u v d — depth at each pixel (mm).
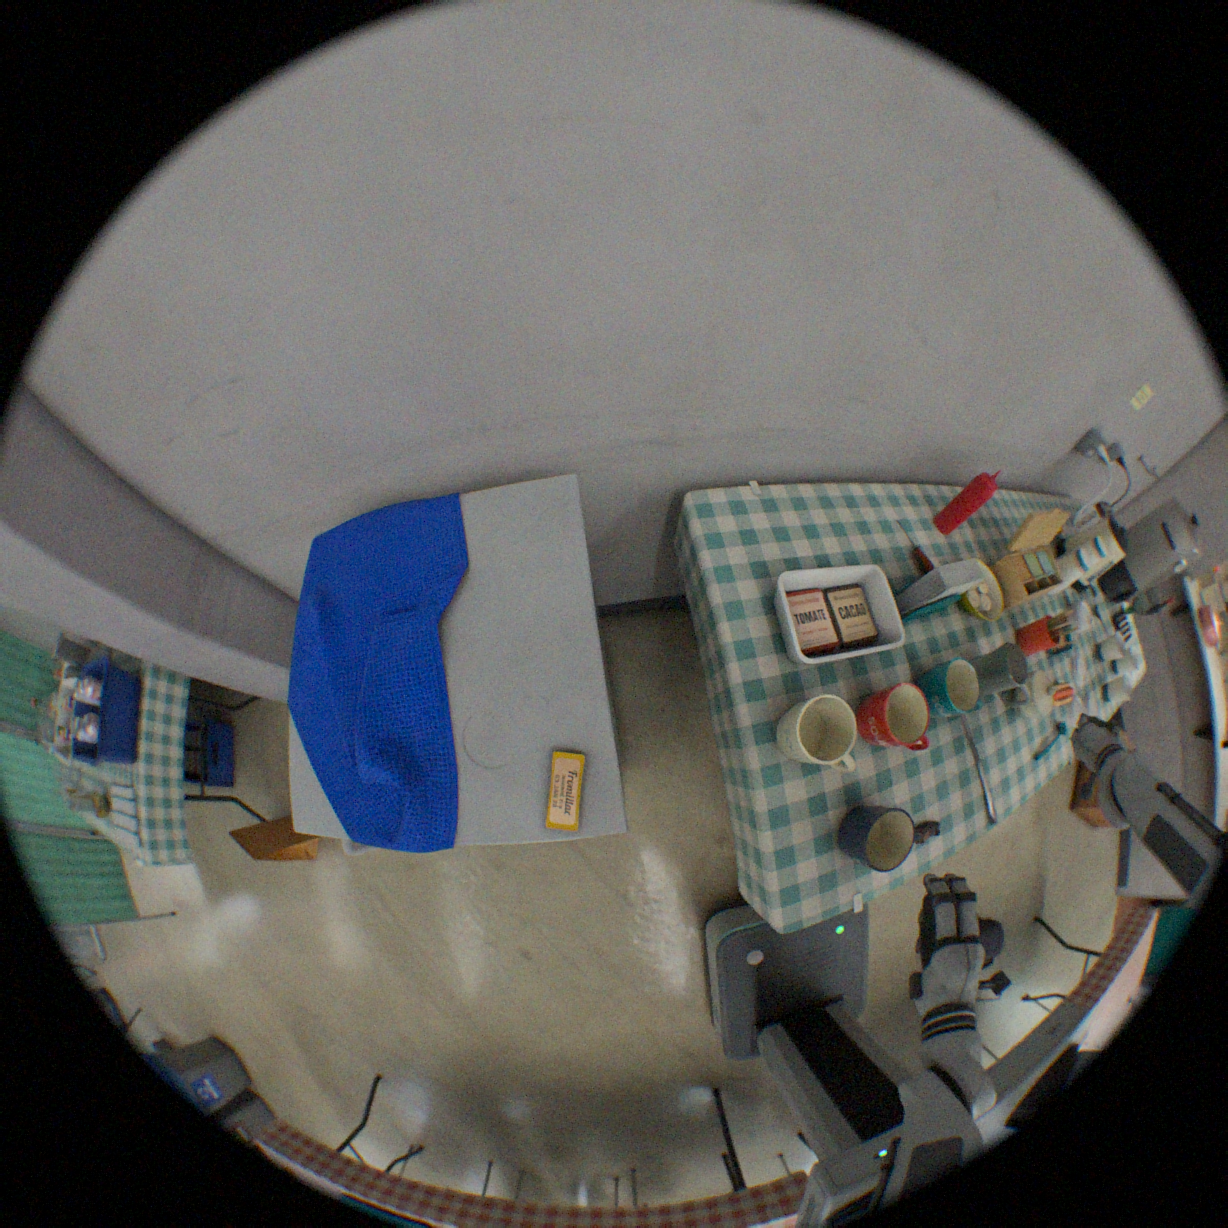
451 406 458
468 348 378
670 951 937
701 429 585
